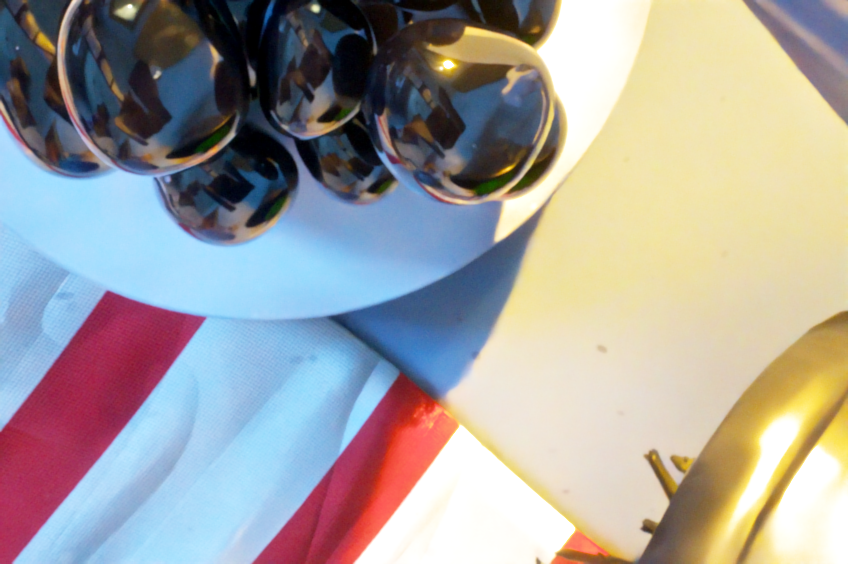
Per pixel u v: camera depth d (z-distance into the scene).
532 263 0.183
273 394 0.183
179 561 0.193
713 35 0.173
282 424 0.186
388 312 0.182
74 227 0.156
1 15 0.131
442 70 0.123
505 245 0.181
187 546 0.192
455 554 0.202
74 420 0.179
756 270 0.191
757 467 0.138
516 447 0.197
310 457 0.189
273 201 0.145
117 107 0.124
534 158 0.134
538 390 0.193
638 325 0.191
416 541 0.199
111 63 0.123
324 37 0.130
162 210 0.147
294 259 0.164
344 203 0.150
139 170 0.129
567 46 0.159
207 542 0.192
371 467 0.192
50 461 0.181
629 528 0.208
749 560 0.133
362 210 0.163
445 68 0.123
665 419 0.200
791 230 0.189
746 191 0.185
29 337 0.172
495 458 0.196
